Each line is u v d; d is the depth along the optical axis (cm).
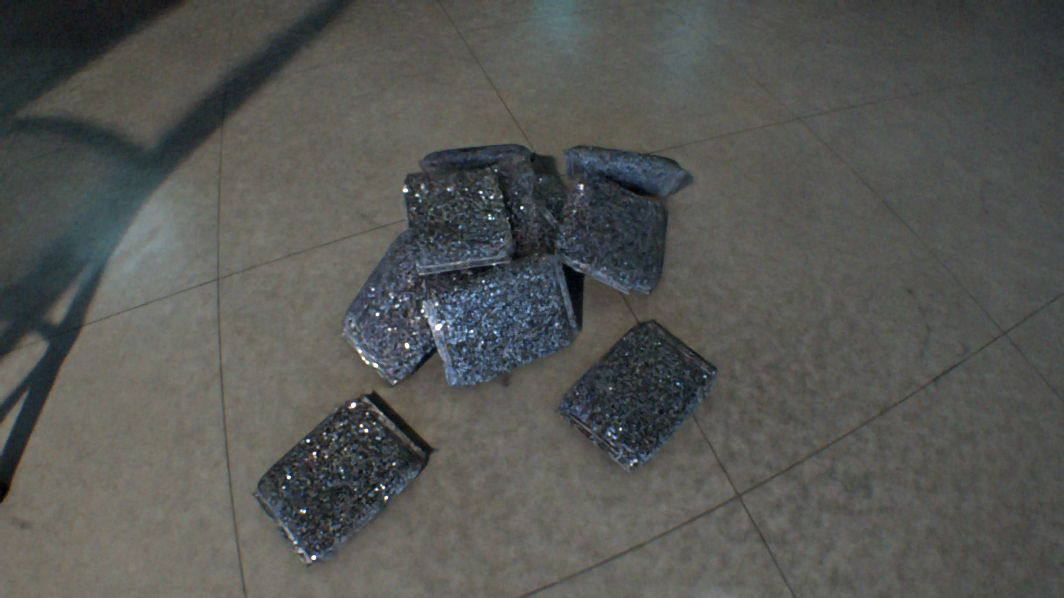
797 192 60.8
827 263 54.3
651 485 40.5
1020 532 36.7
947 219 59.2
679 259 54.2
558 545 37.7
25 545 34.8
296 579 35.4
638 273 48.0
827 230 57.2
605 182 52.8
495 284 43.0
